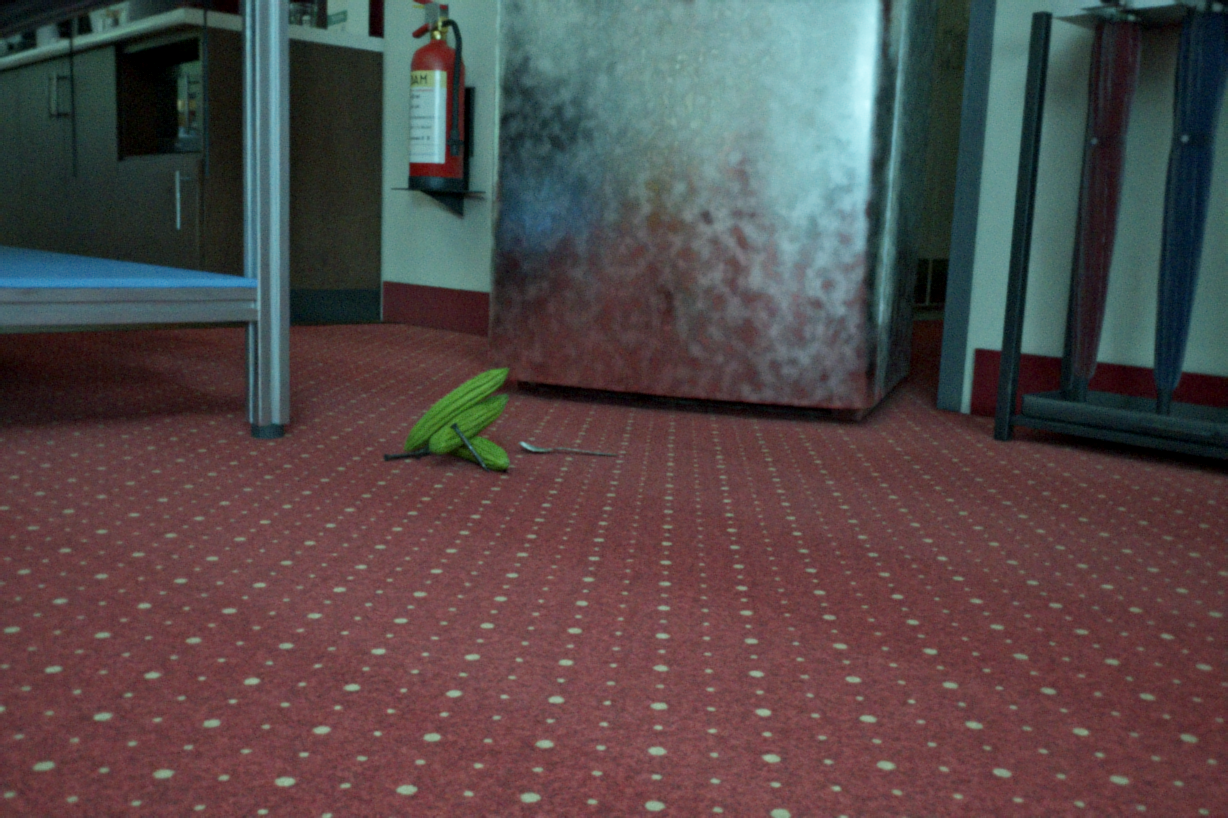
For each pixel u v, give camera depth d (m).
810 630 0.995
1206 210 1.822
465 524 1.298
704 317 2.074
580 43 2.092
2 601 0.985
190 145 3.709
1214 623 1.058
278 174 1.698
